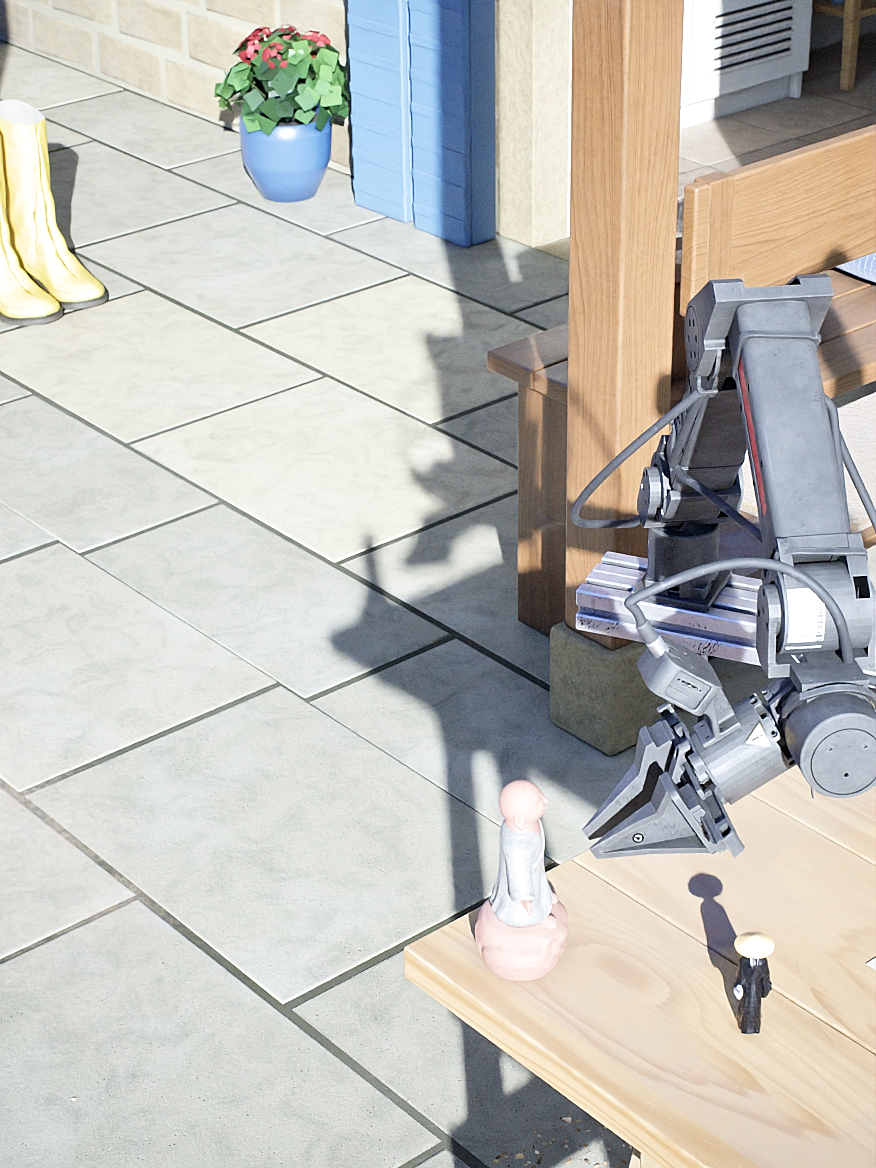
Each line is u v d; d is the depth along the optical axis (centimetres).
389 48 501.4
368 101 512.7
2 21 649.8
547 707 338.8
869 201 319.4
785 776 185.1
